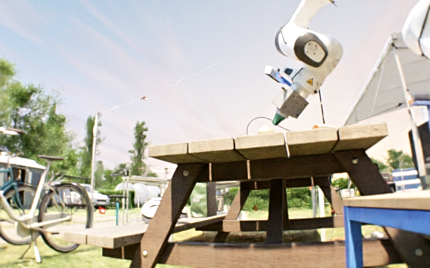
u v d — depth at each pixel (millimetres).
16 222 1875
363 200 425
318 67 732
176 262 945
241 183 2060
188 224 1404
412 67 3331
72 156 21824
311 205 9473
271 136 720
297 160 893
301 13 752
